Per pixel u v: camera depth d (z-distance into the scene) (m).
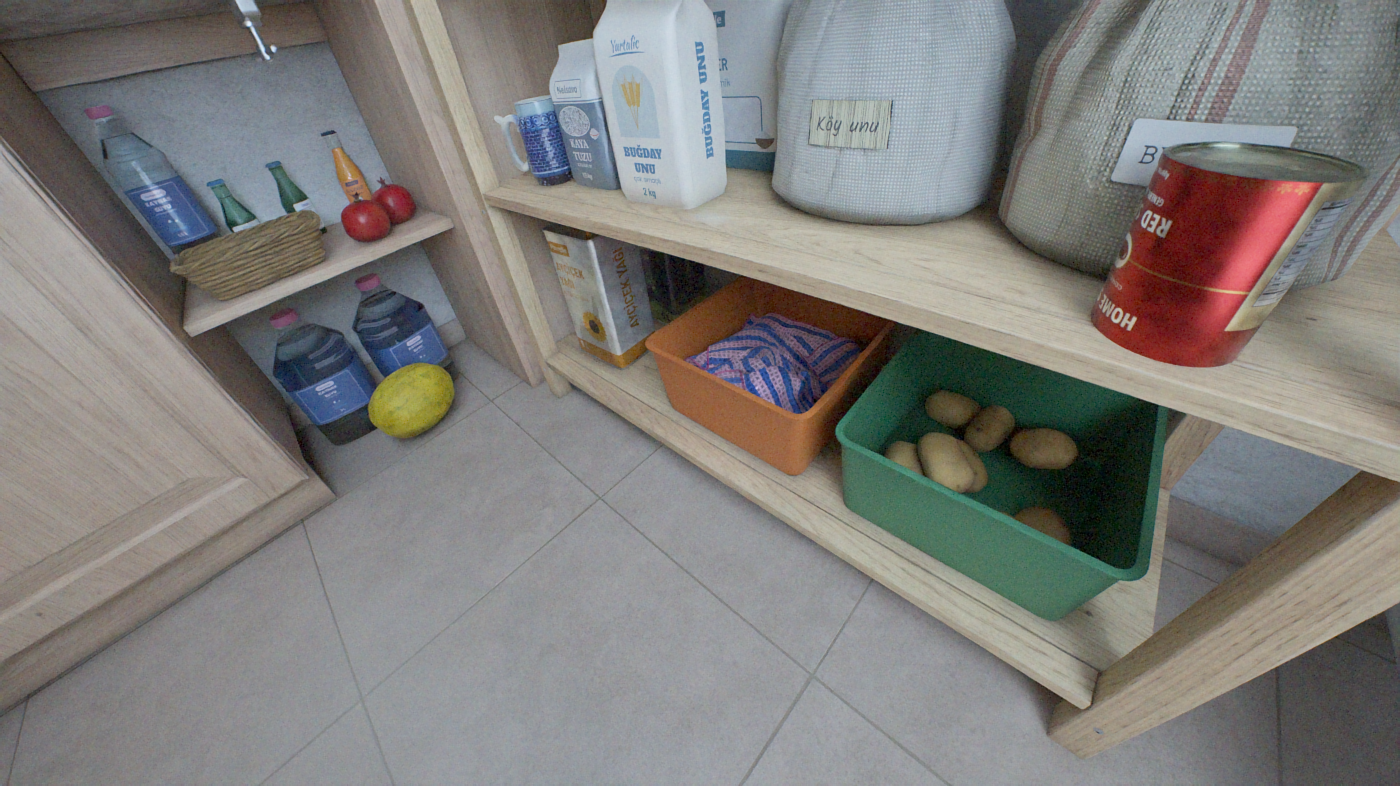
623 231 0.546
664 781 0.498
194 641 0.691
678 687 0.577
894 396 0.671
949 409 0.679
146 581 0.715
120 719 0.601
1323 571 0.229
